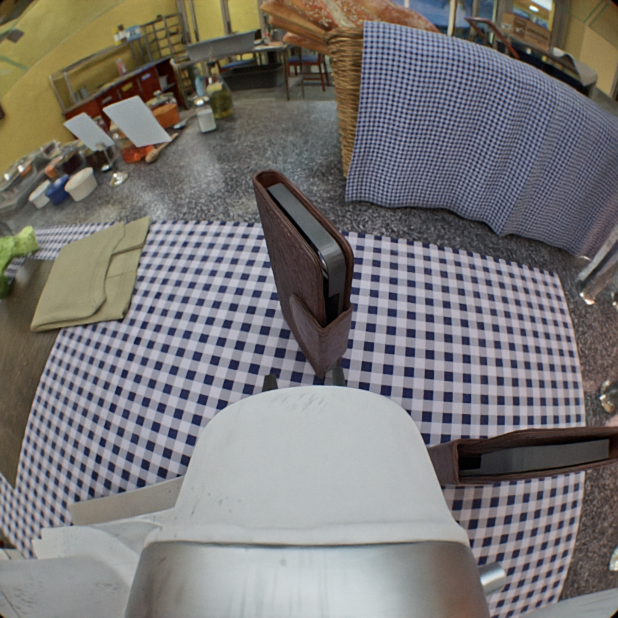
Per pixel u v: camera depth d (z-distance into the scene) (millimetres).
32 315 309
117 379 258
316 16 200
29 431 217
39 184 584
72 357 272
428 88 209
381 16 209
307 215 141
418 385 244
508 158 247
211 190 413
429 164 294
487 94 194
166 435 229
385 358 260
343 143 349
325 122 529
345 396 78
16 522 142
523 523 157
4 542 499
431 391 240
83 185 447
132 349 276
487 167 264
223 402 245
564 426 199
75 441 219
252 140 498
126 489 198
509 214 294
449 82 197
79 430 226
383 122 264
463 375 244
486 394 232
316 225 136
